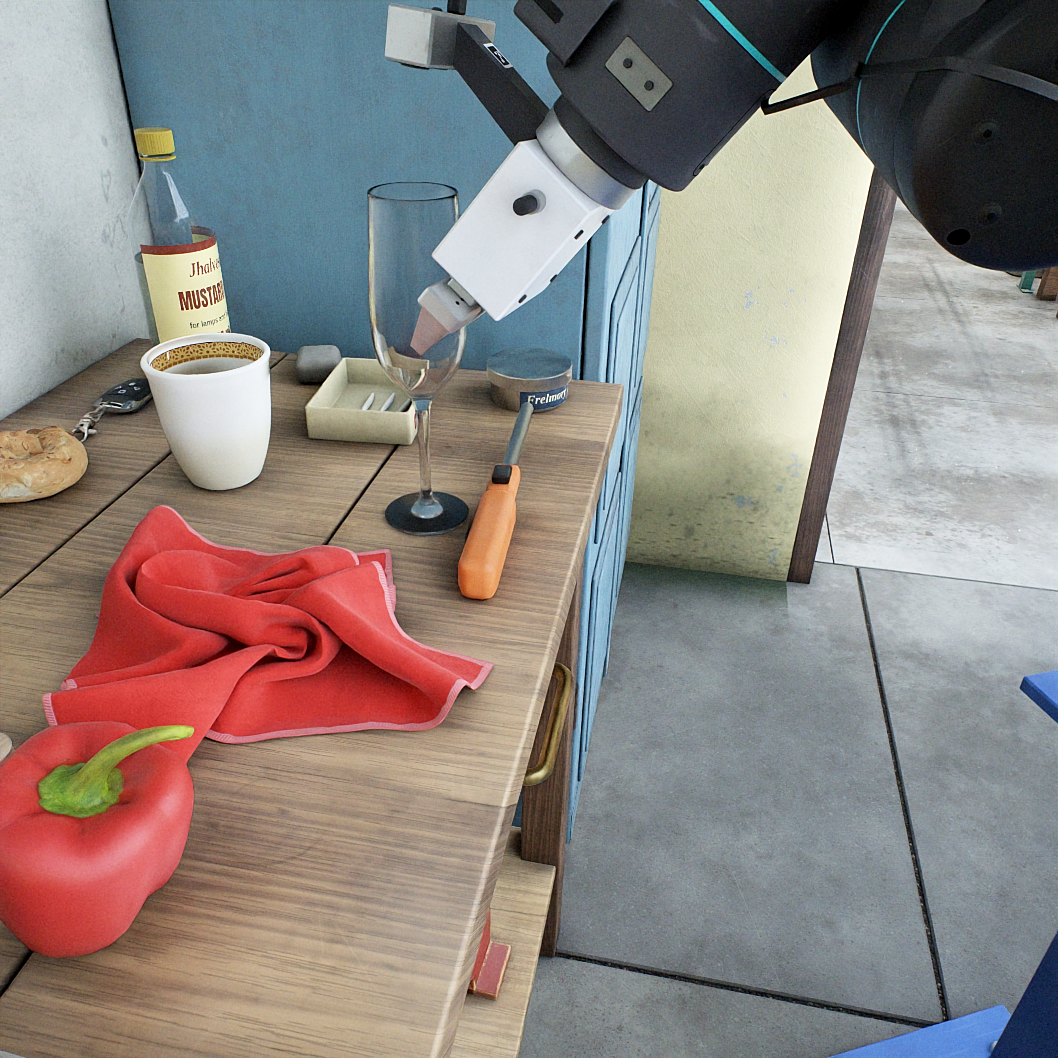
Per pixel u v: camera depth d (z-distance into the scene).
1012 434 2.635
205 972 0.342
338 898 0.370
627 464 1.460
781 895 1.301
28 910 0.309
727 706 1.633
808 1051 1.113
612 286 0.904
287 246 0.897
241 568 0.563
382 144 0.828
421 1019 0.328
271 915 0.363
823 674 1.713
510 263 0.478
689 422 1.823
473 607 0.540
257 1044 0.320
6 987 0.340
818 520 1.880
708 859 1.351
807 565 1.941
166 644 0.467
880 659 1.754
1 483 0.622
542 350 0.813
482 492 0.659
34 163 0.754
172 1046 0.318
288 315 0.937
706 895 1.298
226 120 0.845
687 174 0.458
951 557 2.068
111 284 0.871
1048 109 0.308
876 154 0.380
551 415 0.775
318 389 0.742
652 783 1.475
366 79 0.802
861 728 1.592
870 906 1.288
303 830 0.399
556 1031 1.127
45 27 0.747
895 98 0.347
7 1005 0.330
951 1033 1.121
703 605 1.892
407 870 0.382
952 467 2.449
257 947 0.351
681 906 1.282
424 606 0.540
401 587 0.556
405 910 0.366
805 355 1.707
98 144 0.829
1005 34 0.299
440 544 0.598
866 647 1.785
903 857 1.361
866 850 1.370
